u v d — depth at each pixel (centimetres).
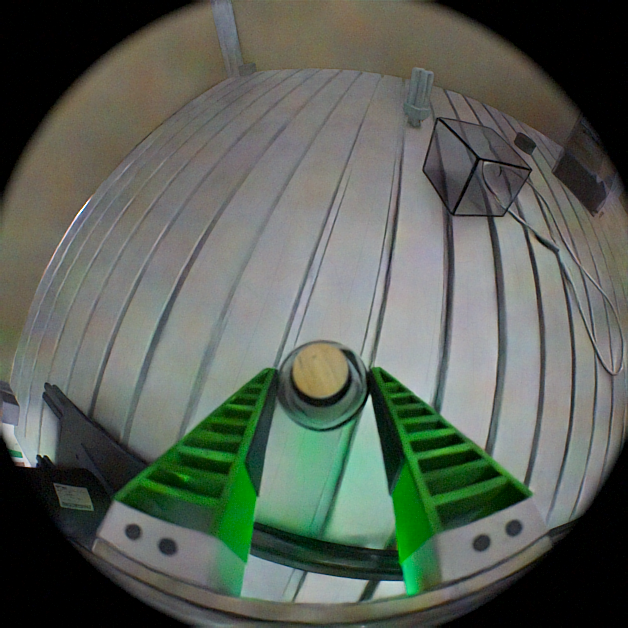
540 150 30.9
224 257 21.0
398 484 5.9
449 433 6.3
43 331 19.6
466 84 36.7
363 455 14.7
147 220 24.1
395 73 42.1
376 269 19.8
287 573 11.1
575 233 21.5
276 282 19.7
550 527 9.1
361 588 10.2
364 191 23.3
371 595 9.8
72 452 11.9
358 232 21.3
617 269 19.2
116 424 15.6
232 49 38.5
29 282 20.8
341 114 31.0
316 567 10.0
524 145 28.0
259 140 28.6
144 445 15.1
